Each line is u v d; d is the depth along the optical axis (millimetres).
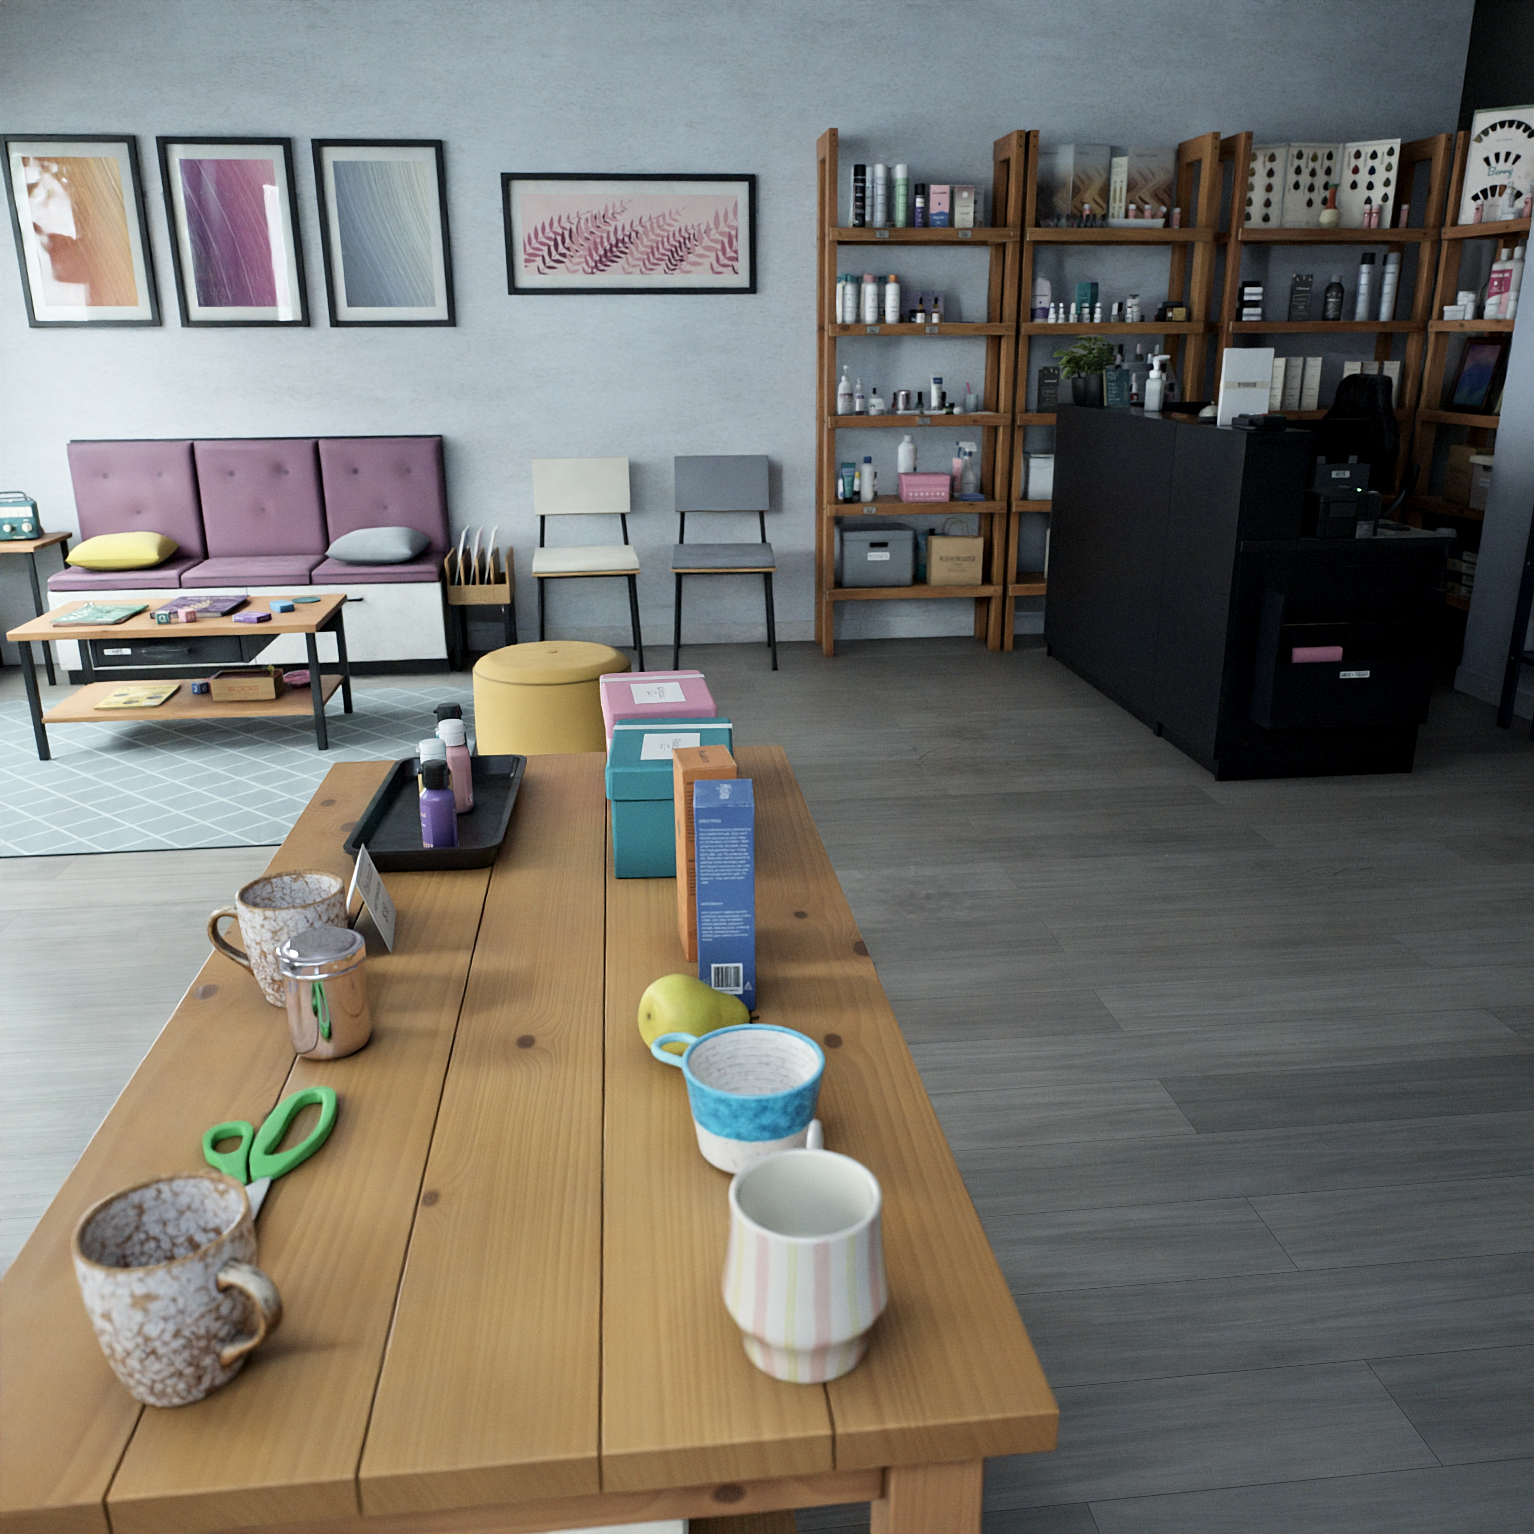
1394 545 3943
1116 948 3010
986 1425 719
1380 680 3941
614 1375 748
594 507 5619
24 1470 688
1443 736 4561
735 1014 1082
